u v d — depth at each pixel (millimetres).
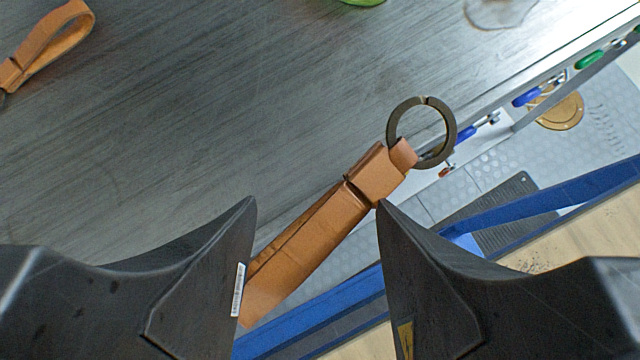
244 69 300
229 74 299
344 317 824
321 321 920
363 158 154
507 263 241
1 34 317
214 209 274
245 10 312
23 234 275
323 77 295
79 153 289
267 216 271
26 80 305
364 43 301
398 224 117
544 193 550
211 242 98
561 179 1131
